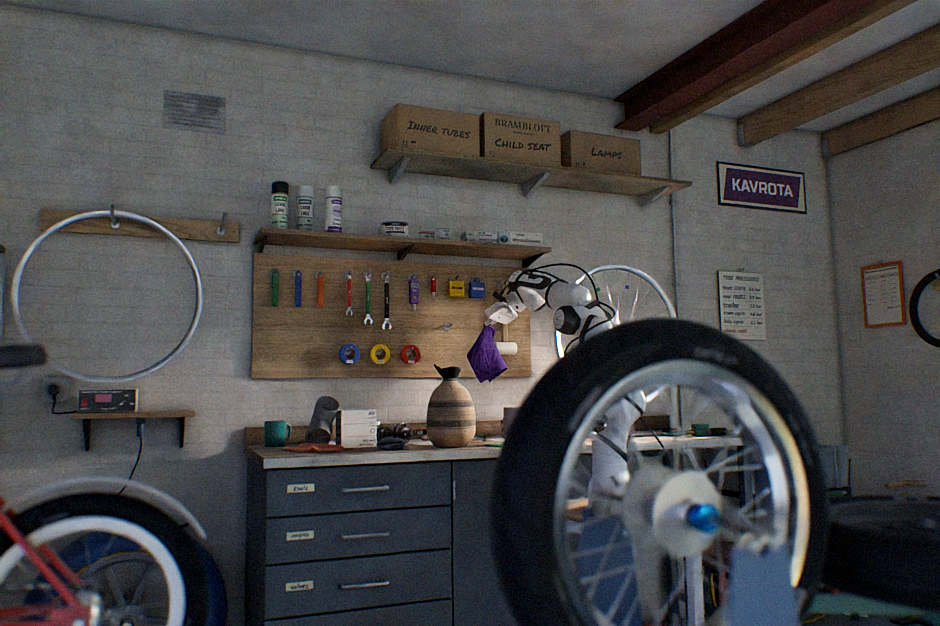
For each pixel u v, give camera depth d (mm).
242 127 3059
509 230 3472
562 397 1060
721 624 1163
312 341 3053
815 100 3573
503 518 1036
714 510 1087
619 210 3717
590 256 3624
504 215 3471
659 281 3762
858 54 3283
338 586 2417
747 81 3199
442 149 3108
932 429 3647
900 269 3821
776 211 4110
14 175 2726
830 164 4268
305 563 2387
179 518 2813
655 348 1117
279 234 2849
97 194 2825
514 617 1052
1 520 1185
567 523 2297
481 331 3342
